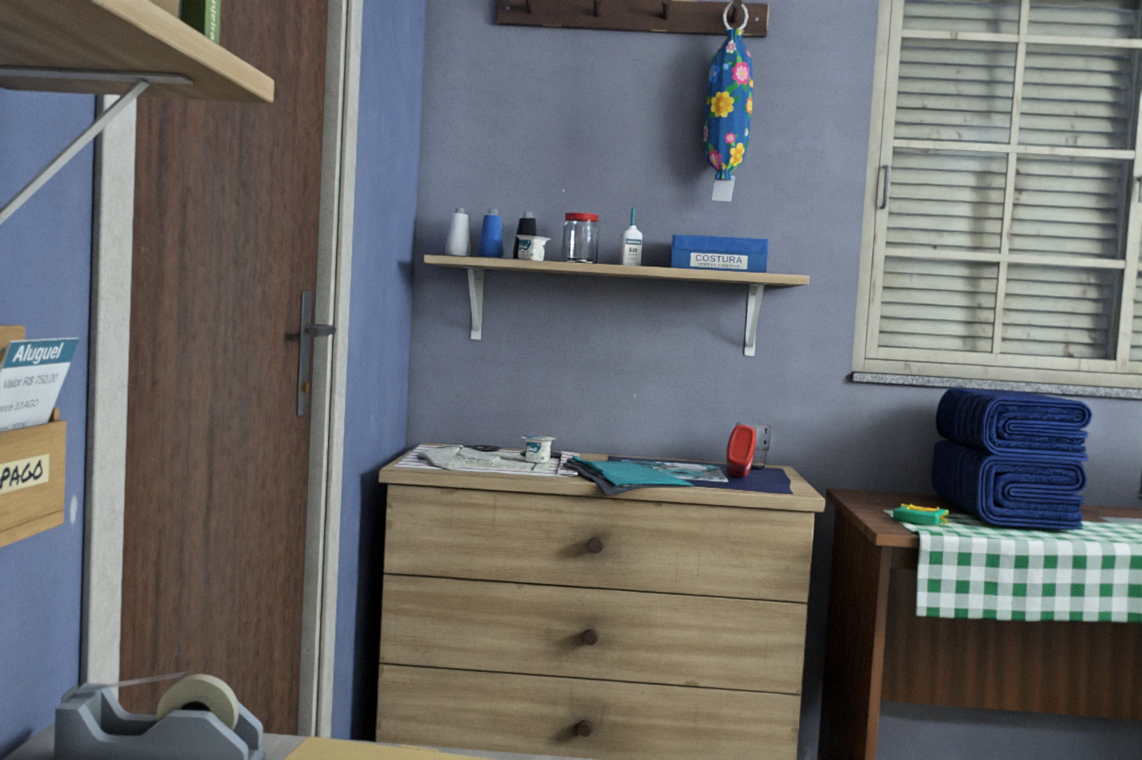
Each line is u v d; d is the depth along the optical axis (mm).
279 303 1639
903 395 2460
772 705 2080
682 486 2083
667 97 2446
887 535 1943
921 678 2418
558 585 2097
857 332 2478
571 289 2484
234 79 758
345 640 2070
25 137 891
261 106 1510
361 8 1865
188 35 677
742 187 2449
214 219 1366
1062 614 1929
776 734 2083
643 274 2275
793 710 2078
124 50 677
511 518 2084
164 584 1282
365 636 2237
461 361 2508
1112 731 2483
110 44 662
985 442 2036
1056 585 1924
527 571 2089
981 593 1936
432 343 2509
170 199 1234
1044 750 2494
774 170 2443
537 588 2090
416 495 2091
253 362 1541
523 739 2110
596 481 2068
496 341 2501
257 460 1583
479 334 2499
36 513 852
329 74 1804
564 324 2490
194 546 1366
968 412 2139
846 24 2415
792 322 2463
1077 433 2023
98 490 1030
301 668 1871
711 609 2075
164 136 1208
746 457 2126
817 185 2440
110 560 1063
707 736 2091
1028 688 2407
